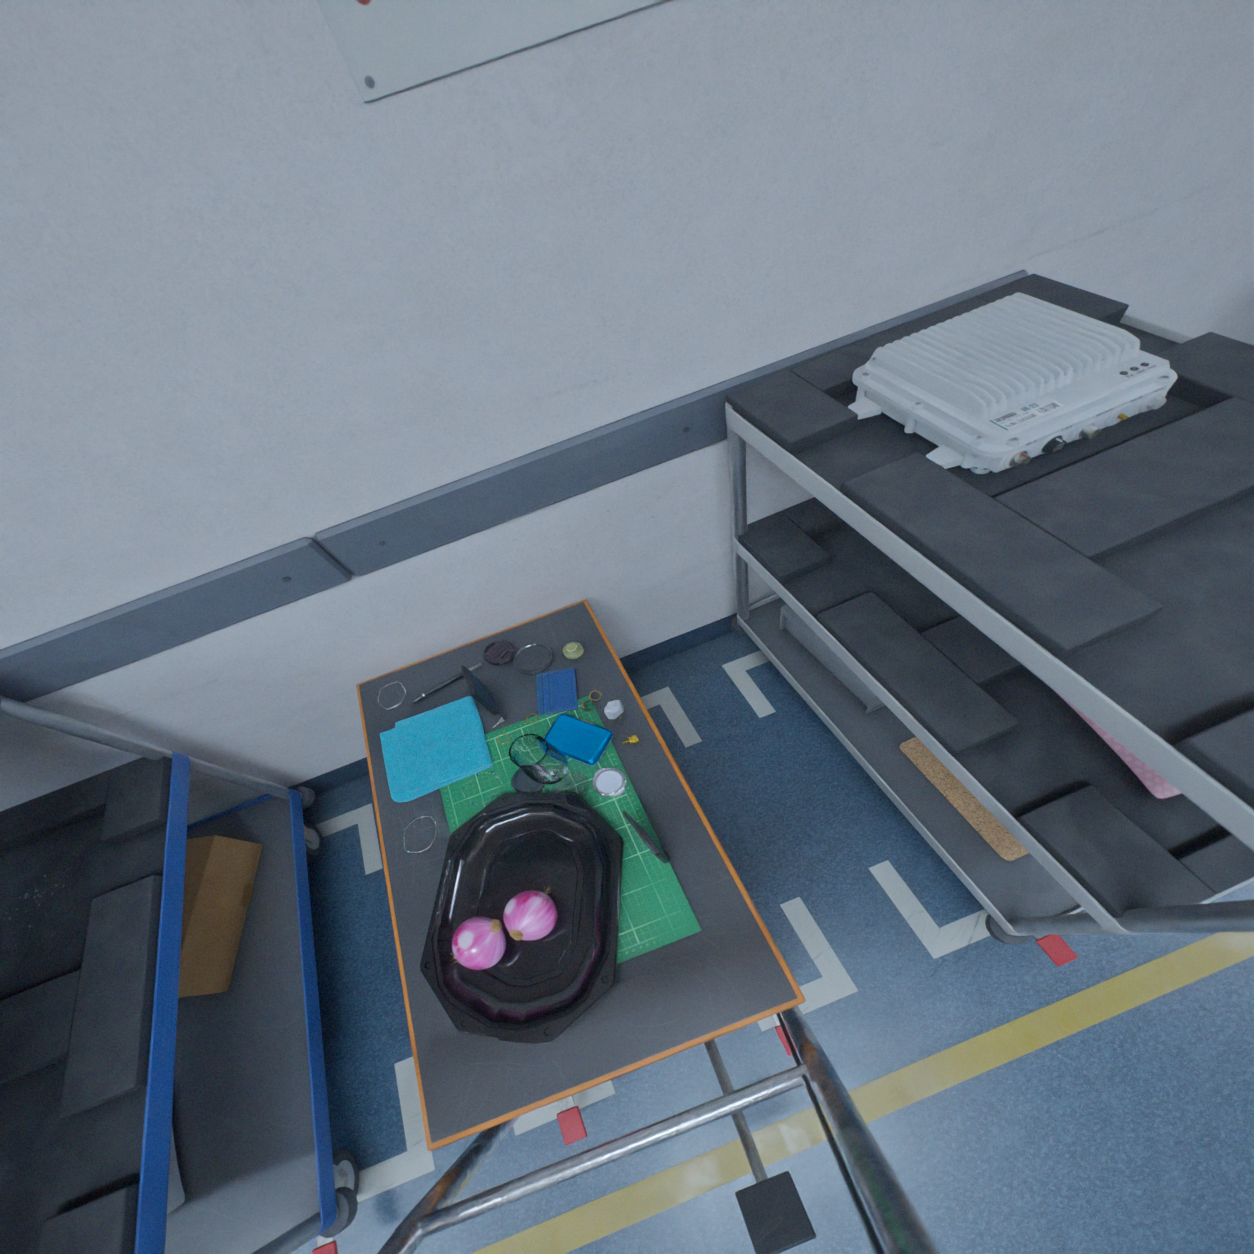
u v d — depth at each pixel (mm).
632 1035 717
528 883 845
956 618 917
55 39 433
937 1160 934
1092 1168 896
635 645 1500
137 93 467
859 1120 461
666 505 1095
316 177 546
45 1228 676
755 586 1461
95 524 748
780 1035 992
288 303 621
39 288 543
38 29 427
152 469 715
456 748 999
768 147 655
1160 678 510
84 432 656
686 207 677
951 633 903
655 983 745
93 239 529
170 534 796
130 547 791
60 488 697
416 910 860
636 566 1221
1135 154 821
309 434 747
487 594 1130
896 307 899
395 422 773
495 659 1102
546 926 762
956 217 807
